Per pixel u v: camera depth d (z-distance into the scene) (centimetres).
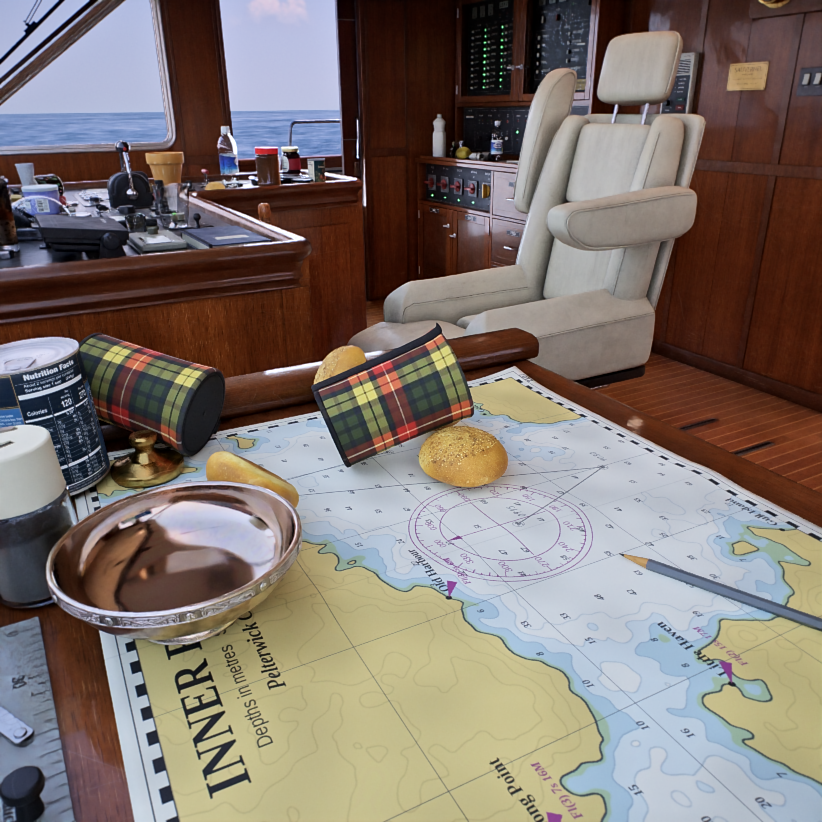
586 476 63.1
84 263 132.7
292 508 46.9
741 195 317.4
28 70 354.1
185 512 50.6
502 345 89.9
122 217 186.1
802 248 297.5
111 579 45.6
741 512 57.2
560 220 170.6
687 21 324.1
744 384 334.0
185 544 49.3
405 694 39.8
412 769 35.3
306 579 49.5
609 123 208.5
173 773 35.3
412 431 61.4
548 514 56.9
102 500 60.2
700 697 39.4
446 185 450.0
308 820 32.8
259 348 155.4
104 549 47.0
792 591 47.9
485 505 58.7
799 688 39.9
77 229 140.0
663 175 191.5
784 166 296.8
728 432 286.1
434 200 468.9
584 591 48.1
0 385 54.8
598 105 364.3
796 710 38.5
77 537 45.4
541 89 225.4
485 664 41.9
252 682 40.8
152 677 41.2
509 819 32.8
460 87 458.6
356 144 455.3
